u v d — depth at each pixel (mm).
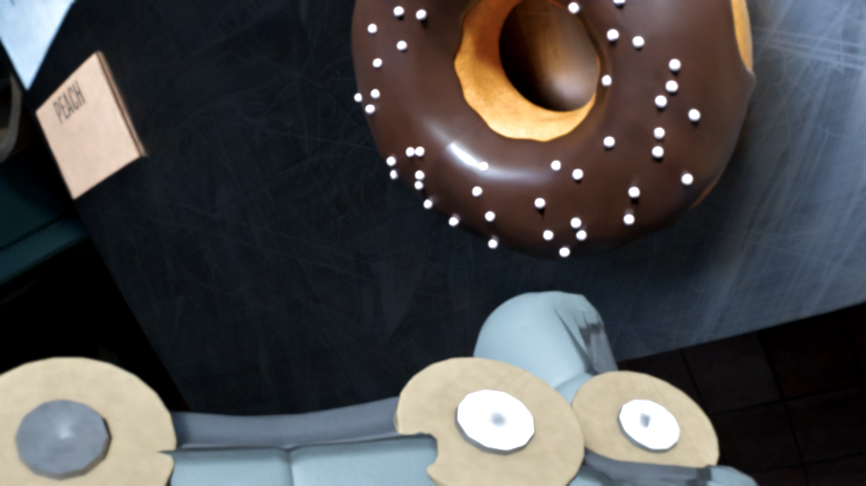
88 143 331
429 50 169
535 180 166
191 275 331
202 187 298
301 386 321
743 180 178
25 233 952
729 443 1266
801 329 1096
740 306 194
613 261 210
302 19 232
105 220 355
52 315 2671
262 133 265
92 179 342
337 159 250
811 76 156
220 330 337
